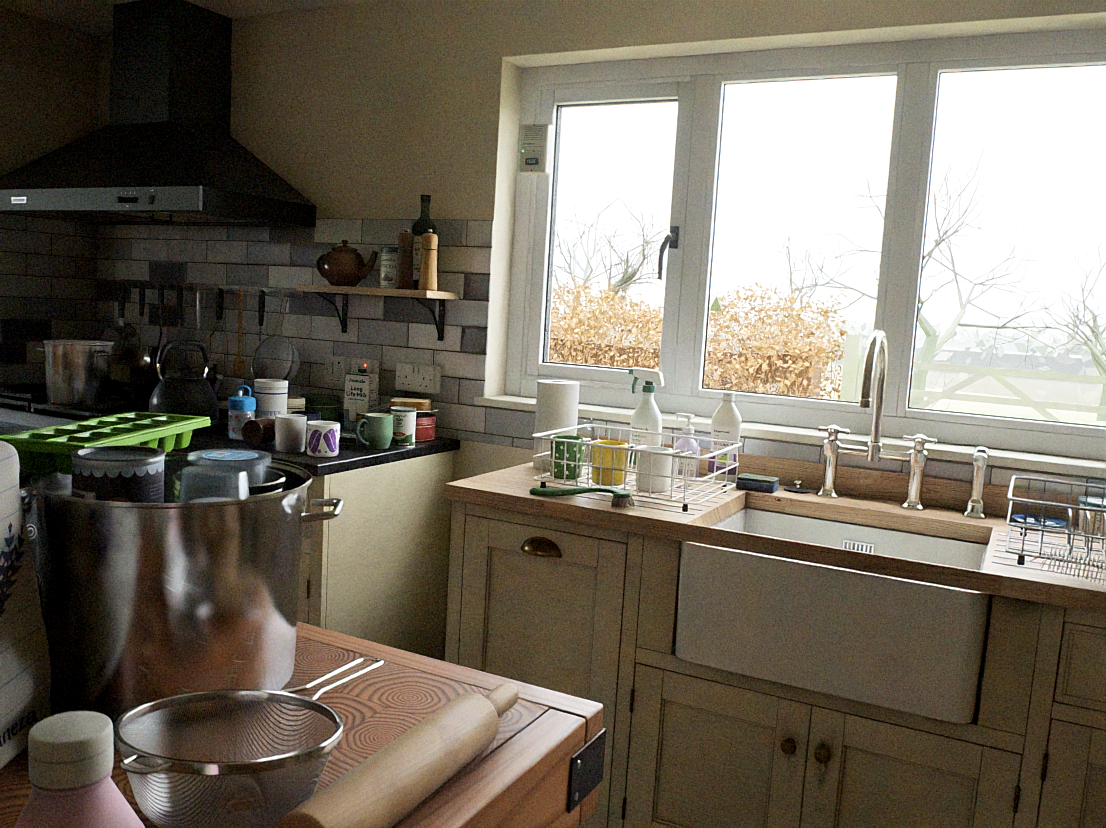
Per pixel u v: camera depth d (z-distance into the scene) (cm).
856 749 183.2
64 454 97.1
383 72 294.3
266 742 90.6
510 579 218.1
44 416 288.7
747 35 240.6
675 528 193.5
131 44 308.3
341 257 288.9
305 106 309.9
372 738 92.9
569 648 212.2
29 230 337.6
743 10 240.6
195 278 338.4
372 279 301.2
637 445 250.9
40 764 46.5
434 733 83.1
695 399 266.4
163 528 88.9
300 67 309.7
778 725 189.9
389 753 78.5
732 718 194.8
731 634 190.4
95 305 364.7
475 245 282.3
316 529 239.0
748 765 194.3
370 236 300.3
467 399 287.6
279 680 101.0
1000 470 219.7
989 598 169.3
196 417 120.2
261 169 311.3
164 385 274.0
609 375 279.8
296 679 105.9
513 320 292.1
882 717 180.2
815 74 244.5
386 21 292.4
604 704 208.1
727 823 197.4
